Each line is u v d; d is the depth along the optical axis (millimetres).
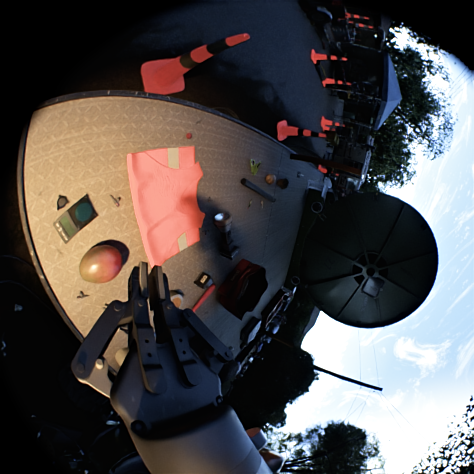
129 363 64
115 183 292
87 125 108
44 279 150
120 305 78
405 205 1582
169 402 67
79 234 245
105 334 60
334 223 2234
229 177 735
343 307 2765
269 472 53
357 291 2461
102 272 294
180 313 125
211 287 952
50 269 172
